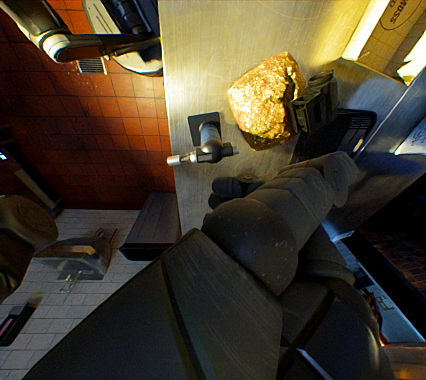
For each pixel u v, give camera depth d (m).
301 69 0.240
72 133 1.099
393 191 0.522
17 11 0.238
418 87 0.267
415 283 1.409
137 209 1.673
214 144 0.182
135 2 0.519
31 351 0.676
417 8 0.185
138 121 1.102
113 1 0.469
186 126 0.296
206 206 0.473
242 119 0.246
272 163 0.379
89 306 0.885
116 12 0.492
